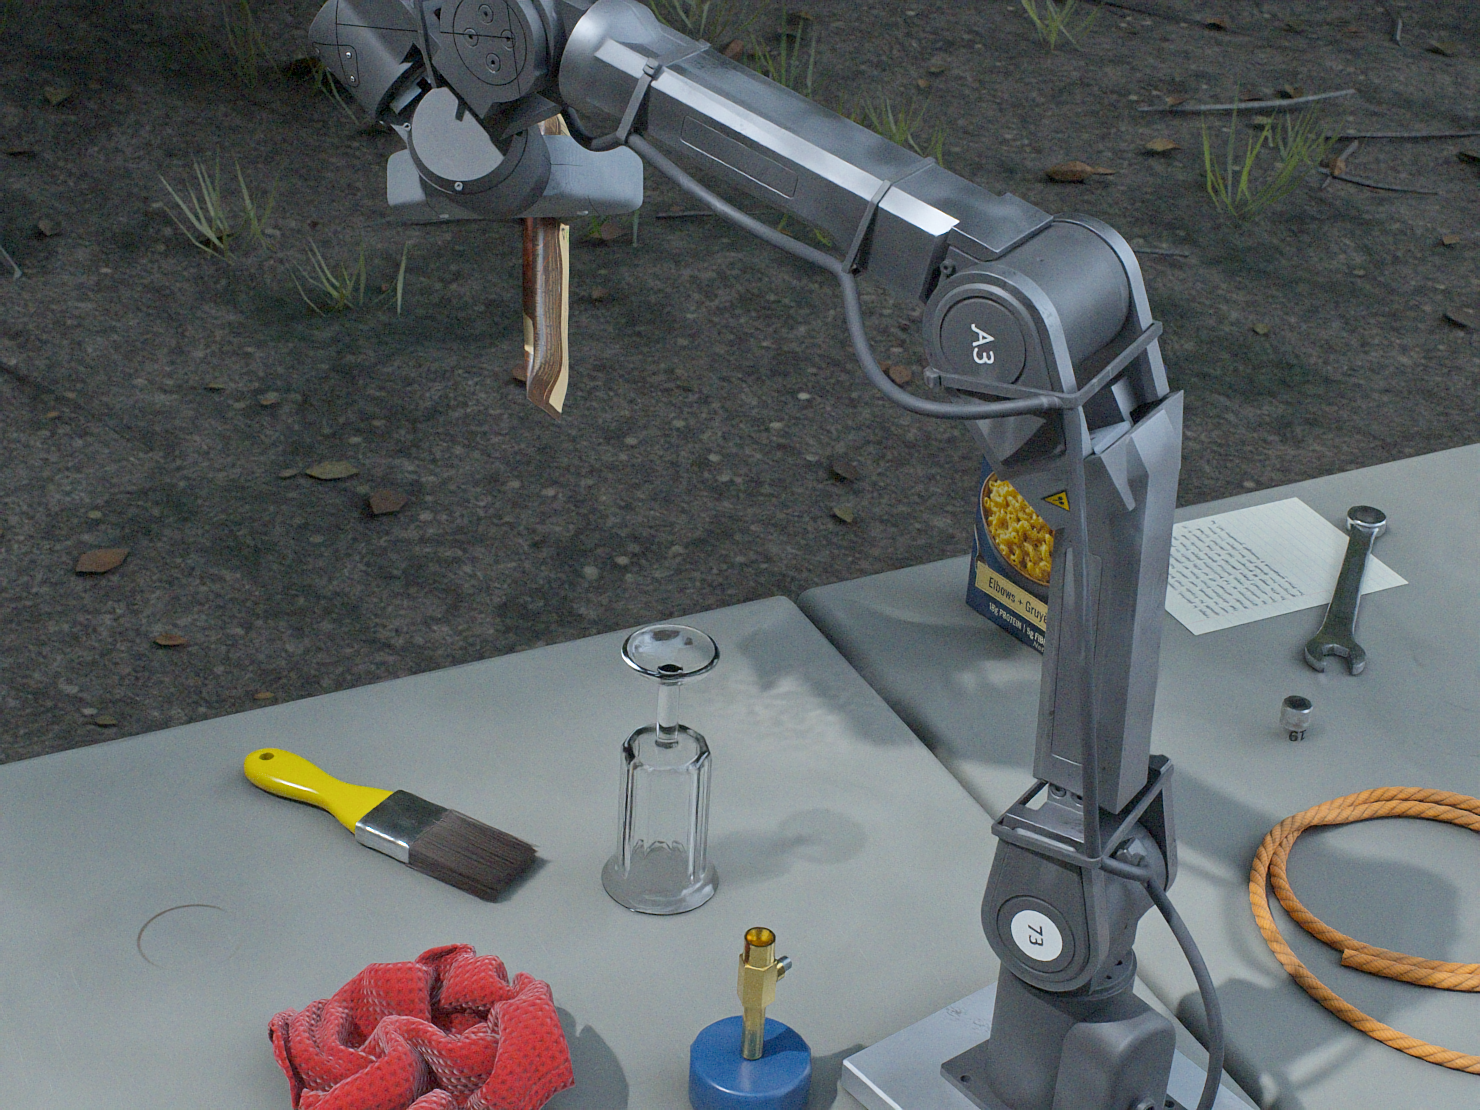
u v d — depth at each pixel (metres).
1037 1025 1.155
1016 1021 1.163
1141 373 1.050
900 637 1.588
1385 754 1.505
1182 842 1.417
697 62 1.081
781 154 1.045
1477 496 1.794
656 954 1.308
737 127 1.053
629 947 1.312
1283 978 1.319
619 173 1.262
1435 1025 1.293
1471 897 1.388
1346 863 1.409
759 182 1.057
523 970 1.291
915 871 1.381
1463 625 1.639
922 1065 1.218
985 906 1.131
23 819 1.377
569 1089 1.217
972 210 1.025
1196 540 1.715
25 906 1.313
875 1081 1.207
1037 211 1.037
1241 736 1.513
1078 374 1.069
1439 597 1.668
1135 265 1.039
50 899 1.319
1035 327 0.985
